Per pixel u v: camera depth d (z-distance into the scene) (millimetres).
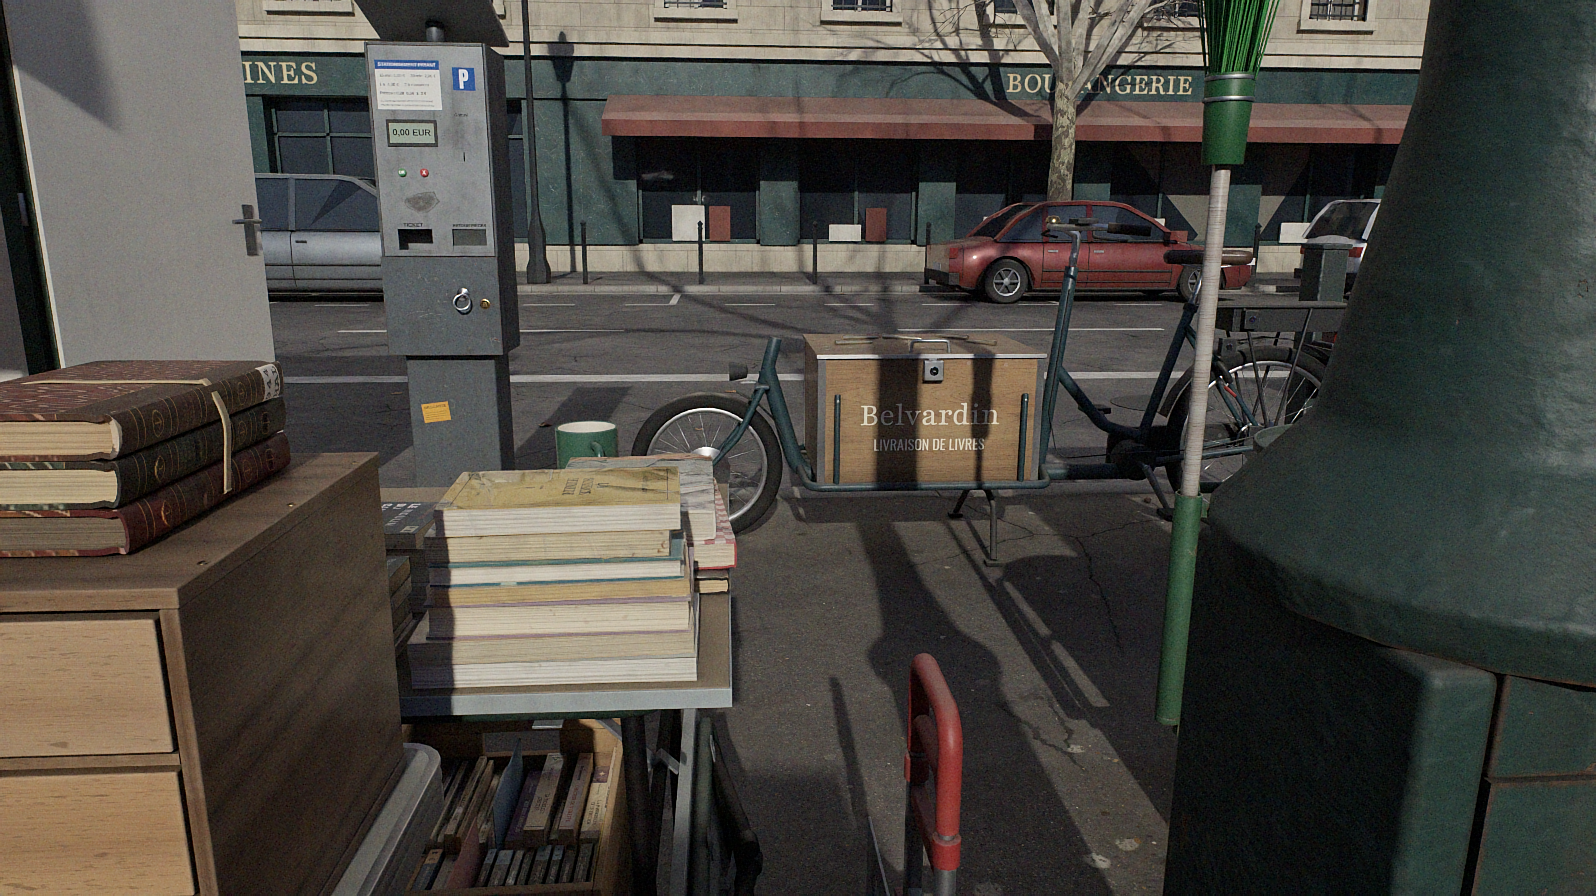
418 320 3356
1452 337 549
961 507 3855
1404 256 579
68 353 2959
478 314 3365
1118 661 2519
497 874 1164
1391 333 581
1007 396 3094
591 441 1279
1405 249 579
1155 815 1869
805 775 1997
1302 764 619
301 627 519
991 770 2019
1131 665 2497
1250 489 647
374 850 589
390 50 3178
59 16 2880
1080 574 3135
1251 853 680
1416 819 524
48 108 2860
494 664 788
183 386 493
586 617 796
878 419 3082
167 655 407
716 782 1316
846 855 1747
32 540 433
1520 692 510
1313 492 594
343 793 572
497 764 1390
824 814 1867
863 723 2204
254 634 467
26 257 2869
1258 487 640
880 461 3112
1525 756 518
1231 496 662
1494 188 536
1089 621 2769
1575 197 513
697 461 1195
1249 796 682
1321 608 565
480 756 1382
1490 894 536
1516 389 528
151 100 3205
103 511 430
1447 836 526
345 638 578
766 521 3665
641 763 892
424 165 3263
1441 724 511
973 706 2283
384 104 3213
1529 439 525
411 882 1151
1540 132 522
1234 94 1476
